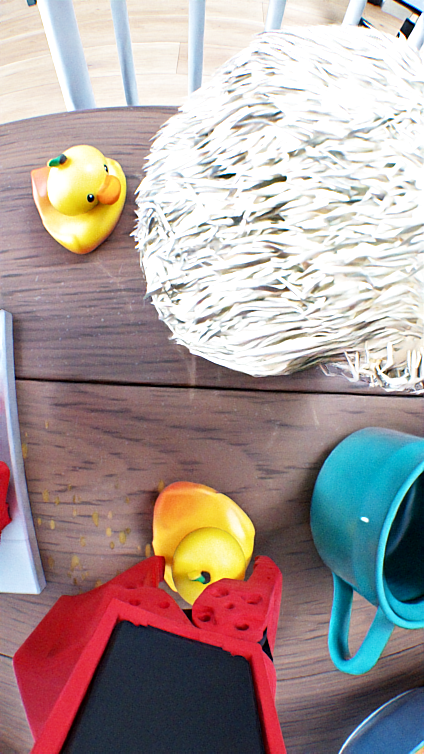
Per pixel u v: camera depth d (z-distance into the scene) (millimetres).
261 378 175
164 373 172
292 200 52
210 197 63
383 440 140
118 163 162
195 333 78
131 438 168
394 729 109
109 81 948
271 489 172
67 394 167
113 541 164
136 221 175
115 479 166
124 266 173
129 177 176
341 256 52
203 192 64
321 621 170
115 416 168
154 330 172
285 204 53
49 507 162
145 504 167
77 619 70
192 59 219
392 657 172
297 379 177
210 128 60
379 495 117
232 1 1019
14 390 161
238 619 68
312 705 166
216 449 171
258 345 73
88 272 171
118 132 177
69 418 166
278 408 175
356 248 51
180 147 68
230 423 173
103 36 960
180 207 67
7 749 144
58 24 161
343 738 166
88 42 953
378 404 180
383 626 110
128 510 166
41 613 157
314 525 158
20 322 167
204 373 173
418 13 646
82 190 133
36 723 51
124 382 170
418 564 142
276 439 174
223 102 57
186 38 984
